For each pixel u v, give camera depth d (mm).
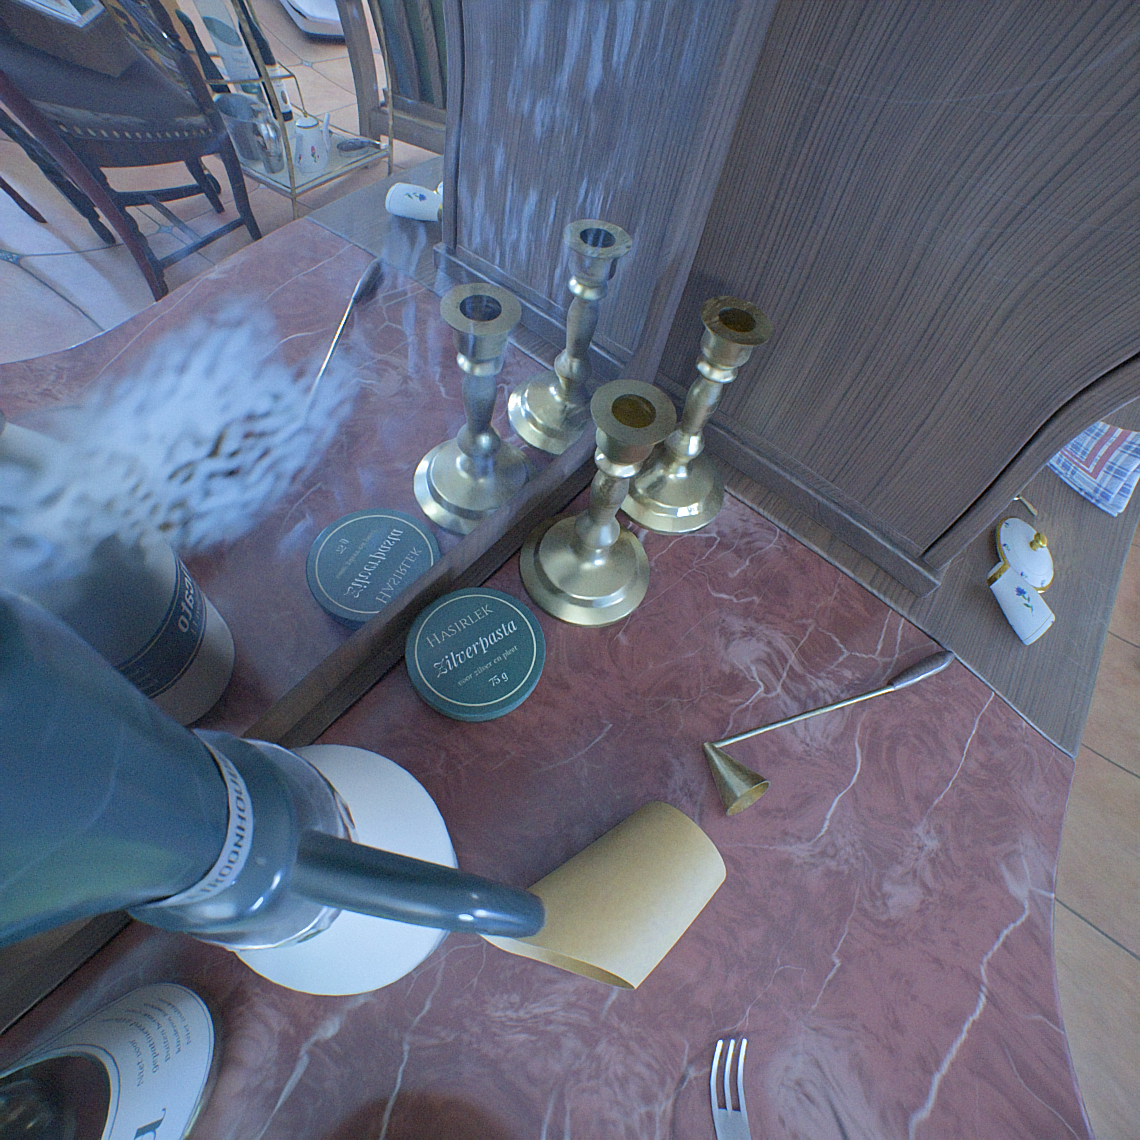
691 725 425
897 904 377
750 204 381
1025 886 391
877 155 301
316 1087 292
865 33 281
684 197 342
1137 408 703
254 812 106
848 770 422
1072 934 1225
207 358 165
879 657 470
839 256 367
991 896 384
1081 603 530
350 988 183
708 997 340
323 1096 291
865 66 285
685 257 417
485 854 369
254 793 111
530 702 418
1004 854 400
